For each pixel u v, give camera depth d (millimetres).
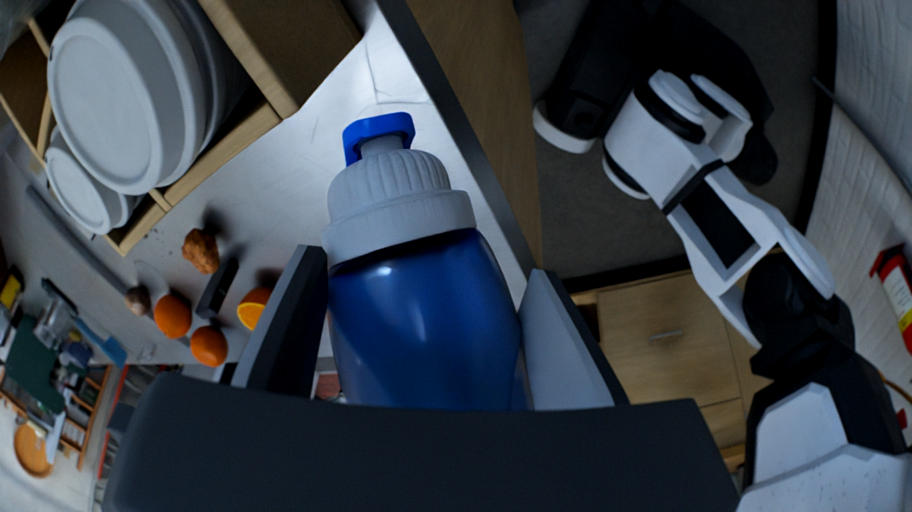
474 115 253
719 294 479
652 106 481
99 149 96
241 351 503
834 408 239
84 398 2799
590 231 1500
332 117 199
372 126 106
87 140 92
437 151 214
